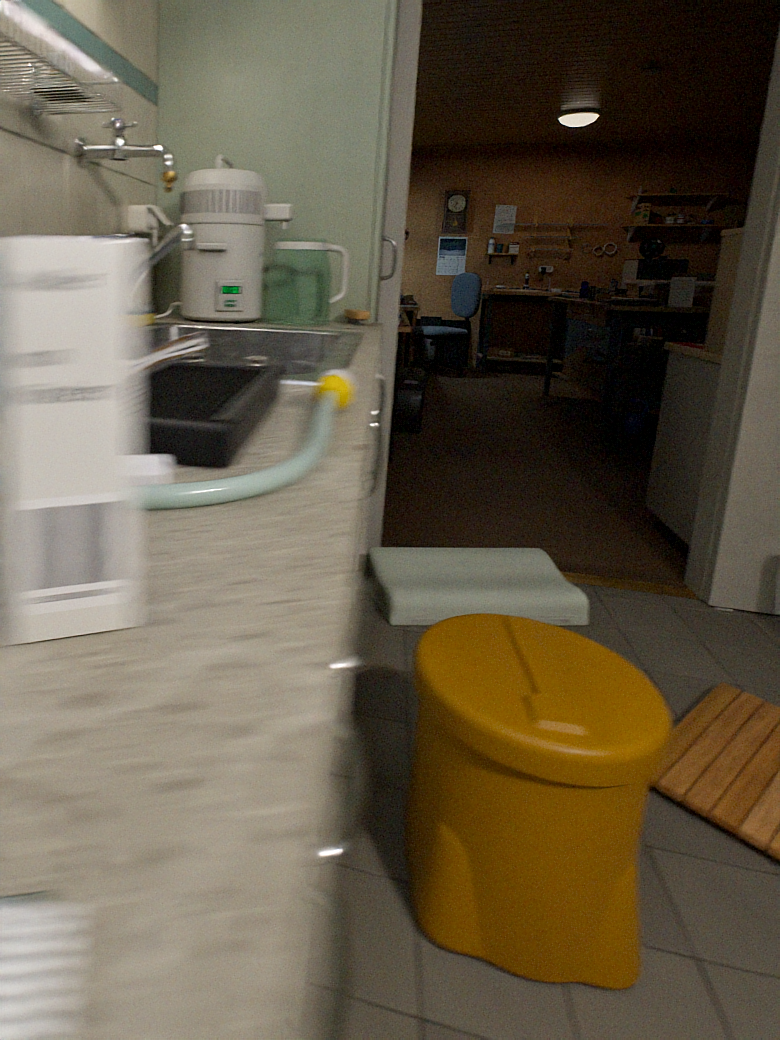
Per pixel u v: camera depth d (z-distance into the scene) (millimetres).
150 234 1662
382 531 2548
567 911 893
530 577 1977
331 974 930
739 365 1932
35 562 205
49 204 1198
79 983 111
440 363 6655
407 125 2061
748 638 1838
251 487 346
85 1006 108
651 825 1199
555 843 877
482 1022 875
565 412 4892
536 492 3050
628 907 905
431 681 979
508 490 3070
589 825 868
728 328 2009
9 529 201
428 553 2068
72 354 197
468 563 2030
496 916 925
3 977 104
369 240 1600
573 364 5111
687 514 2329
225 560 276
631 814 887
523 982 926
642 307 3893
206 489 333
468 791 932
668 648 1778
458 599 1860
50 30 872
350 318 1586
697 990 919
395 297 2158
